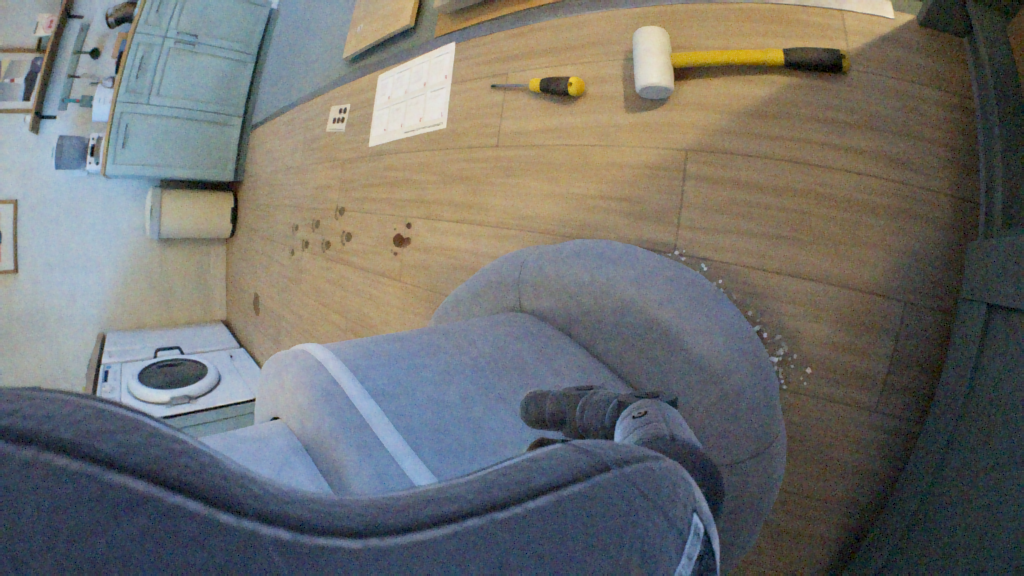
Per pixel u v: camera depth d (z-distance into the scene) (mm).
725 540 288
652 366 339
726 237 448
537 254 439
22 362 844
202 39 1208
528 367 302
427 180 774
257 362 1609
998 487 82
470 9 680
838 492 344
